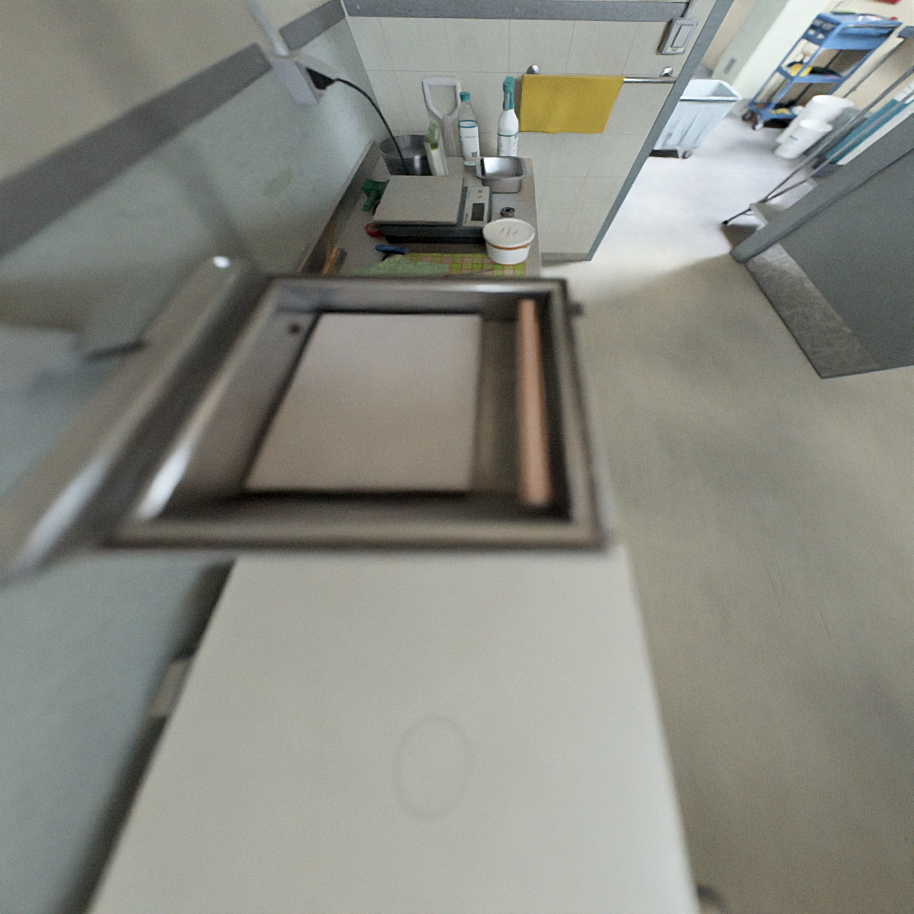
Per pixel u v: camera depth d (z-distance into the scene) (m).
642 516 1.115
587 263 1.898
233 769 0.299
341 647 0.348
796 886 0.697
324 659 0.343
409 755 0.305
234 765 0.300
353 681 0.333
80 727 0.303
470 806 0.288
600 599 0.375
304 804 0.288
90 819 0.312
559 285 0.335
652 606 0.972
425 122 1.046
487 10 0.761
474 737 0.312
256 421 0.300
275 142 0.547
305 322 0.372
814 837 0.734
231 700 0.324
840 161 2.357
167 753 0.304
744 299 1.739
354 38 0.821
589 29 0.798
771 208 1.916
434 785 0.295
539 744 0.310
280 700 0.325
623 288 1.778
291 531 0.202
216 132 0.435
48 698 0.281
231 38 0.456
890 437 1.293
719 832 0.736
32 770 0.272
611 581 0.385
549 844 0.277
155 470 0.223
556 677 0.337
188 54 0.395
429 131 0.666
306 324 0.374
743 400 1.382
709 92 2.443
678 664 0.899
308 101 0.595
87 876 0.310
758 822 0.745
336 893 0.262
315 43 0.657
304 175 0.628
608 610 0.369
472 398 0.331
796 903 0.685
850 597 0.991
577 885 0.265
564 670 0.340
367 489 0.281
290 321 0.346
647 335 1.585
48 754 0.282
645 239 2.041
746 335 1.592
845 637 0.936
